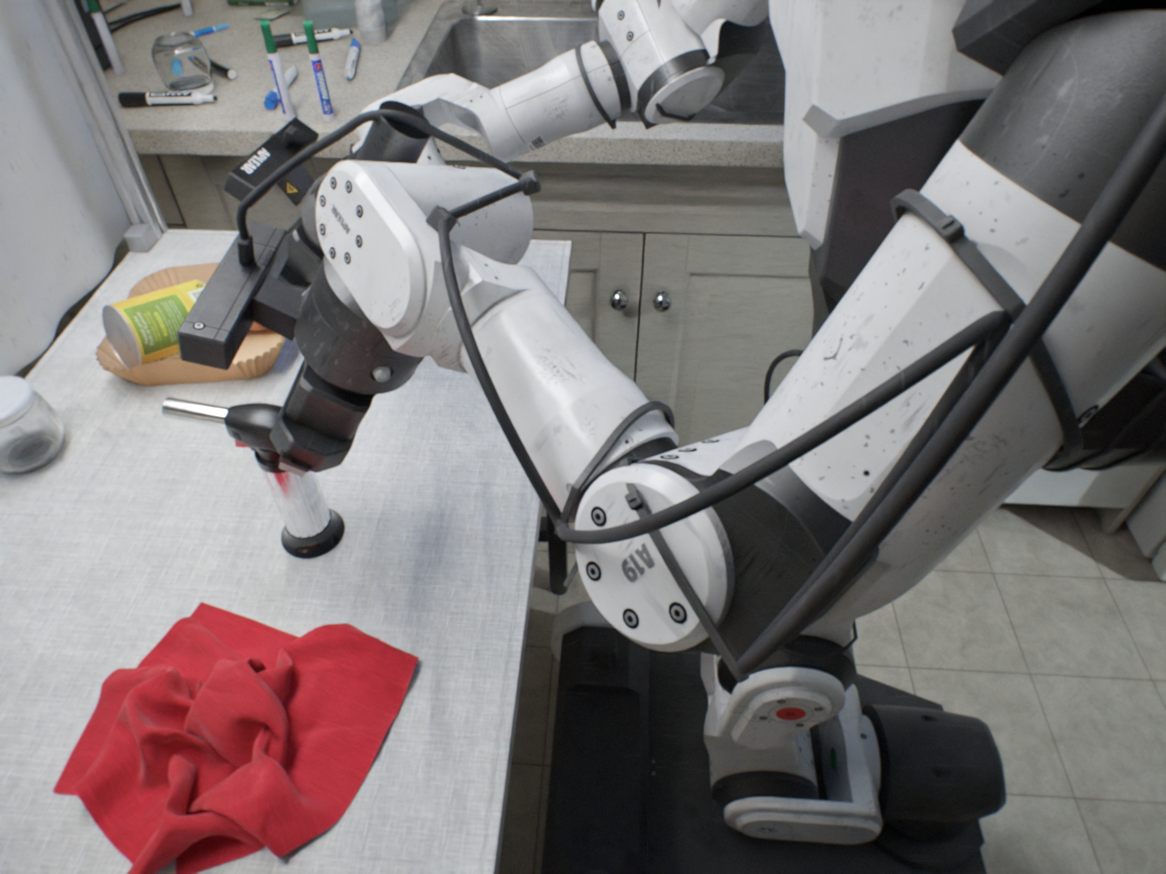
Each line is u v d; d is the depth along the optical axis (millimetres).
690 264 1306
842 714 1101
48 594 690
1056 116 215
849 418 230
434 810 561
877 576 287
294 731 600
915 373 224
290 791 547
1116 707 1447
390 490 770
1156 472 1576
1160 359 550
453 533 733
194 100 1187
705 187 1209
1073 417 244
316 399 538
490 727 603
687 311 1384
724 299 1352
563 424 380
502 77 1513
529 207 495
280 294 532
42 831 552
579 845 1119
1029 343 158
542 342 401
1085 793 1341
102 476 787
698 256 1294
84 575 704
